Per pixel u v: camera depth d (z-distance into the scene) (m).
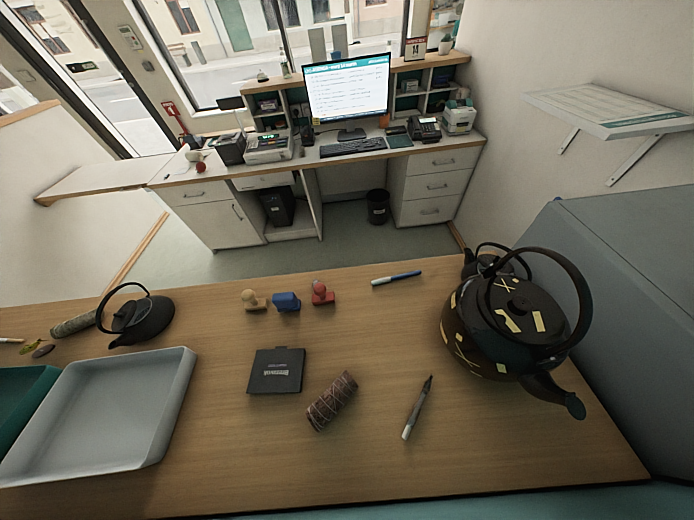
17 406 0.412
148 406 0.430
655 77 0.582
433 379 0.413
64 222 1.532
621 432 0.355
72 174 1.562
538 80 0.913
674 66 0.547
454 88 1.466
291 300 0.487
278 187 1.681
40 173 1.439
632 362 0.329
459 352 0.367
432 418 0.376
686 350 0.273
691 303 0.289
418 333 0.470
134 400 0.440
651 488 0.293
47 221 1.446
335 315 0.516
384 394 0.405
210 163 1.445
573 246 0.397
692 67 0.520
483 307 0.326
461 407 0.381
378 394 0.406
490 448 0.345
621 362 0.343
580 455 0.330
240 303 0.564
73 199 1.597
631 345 0.328
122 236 1.910
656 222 0.380
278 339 0.493
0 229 1.248
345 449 0.362
